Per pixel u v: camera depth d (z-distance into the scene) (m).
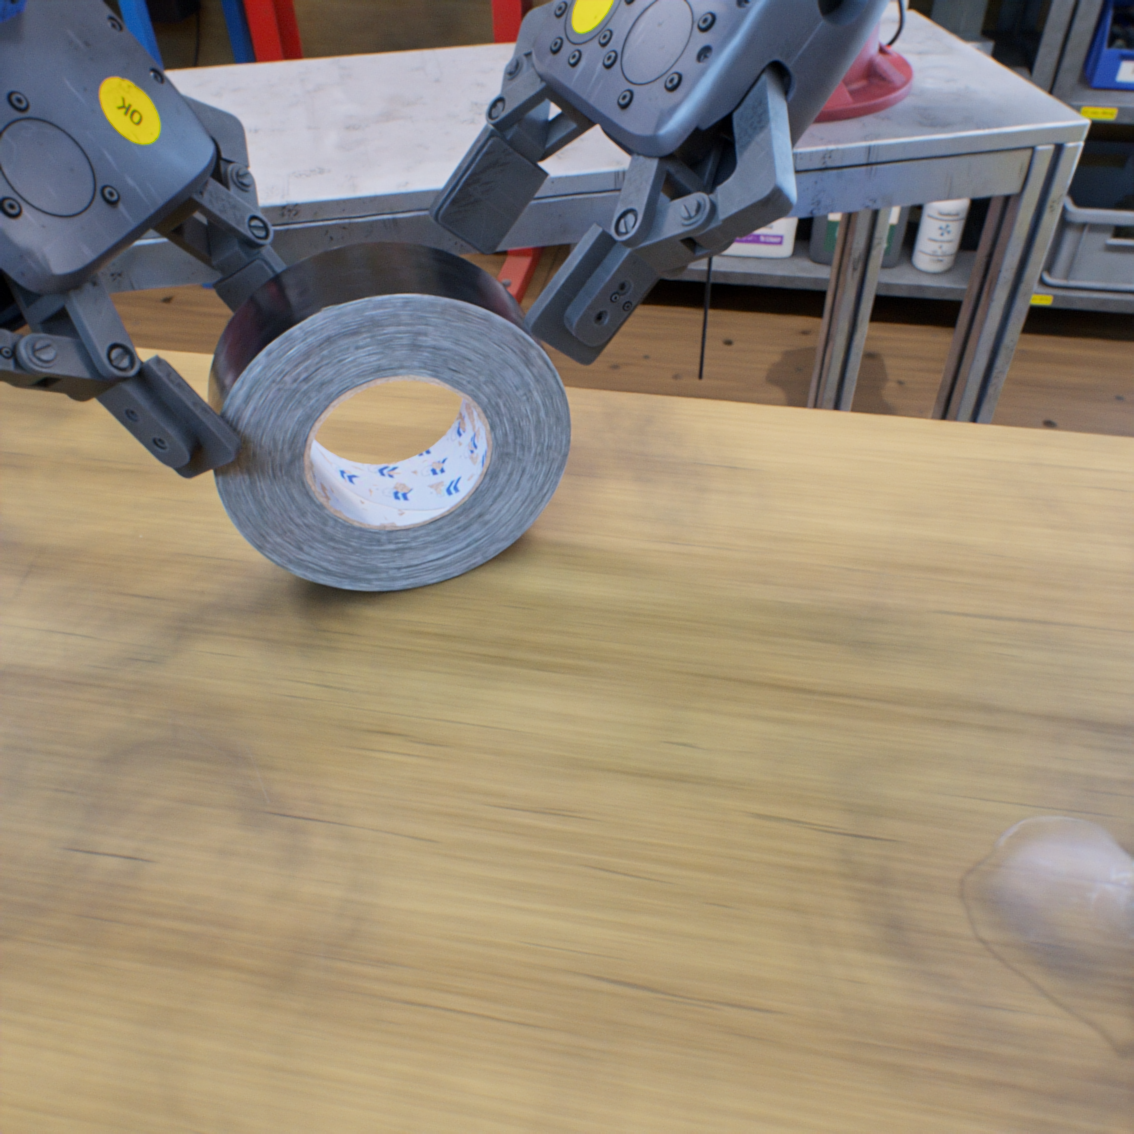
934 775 0.344
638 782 0.343
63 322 0.318
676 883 0.316
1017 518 0.439
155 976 0.297
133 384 0.314
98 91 0.307
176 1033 0.285
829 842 0.325
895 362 2.139
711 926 0.305
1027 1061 0.276
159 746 0.357
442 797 0.340
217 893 0.316
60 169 0.293
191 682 0.379
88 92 0.304
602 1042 0.281
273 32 2.156
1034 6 2.138
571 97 0.338
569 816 0.334
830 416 0.497
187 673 0.382
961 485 0.456
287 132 0.773
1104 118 1.860
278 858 0.324
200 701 0.372
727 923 0.306
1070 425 1.966
